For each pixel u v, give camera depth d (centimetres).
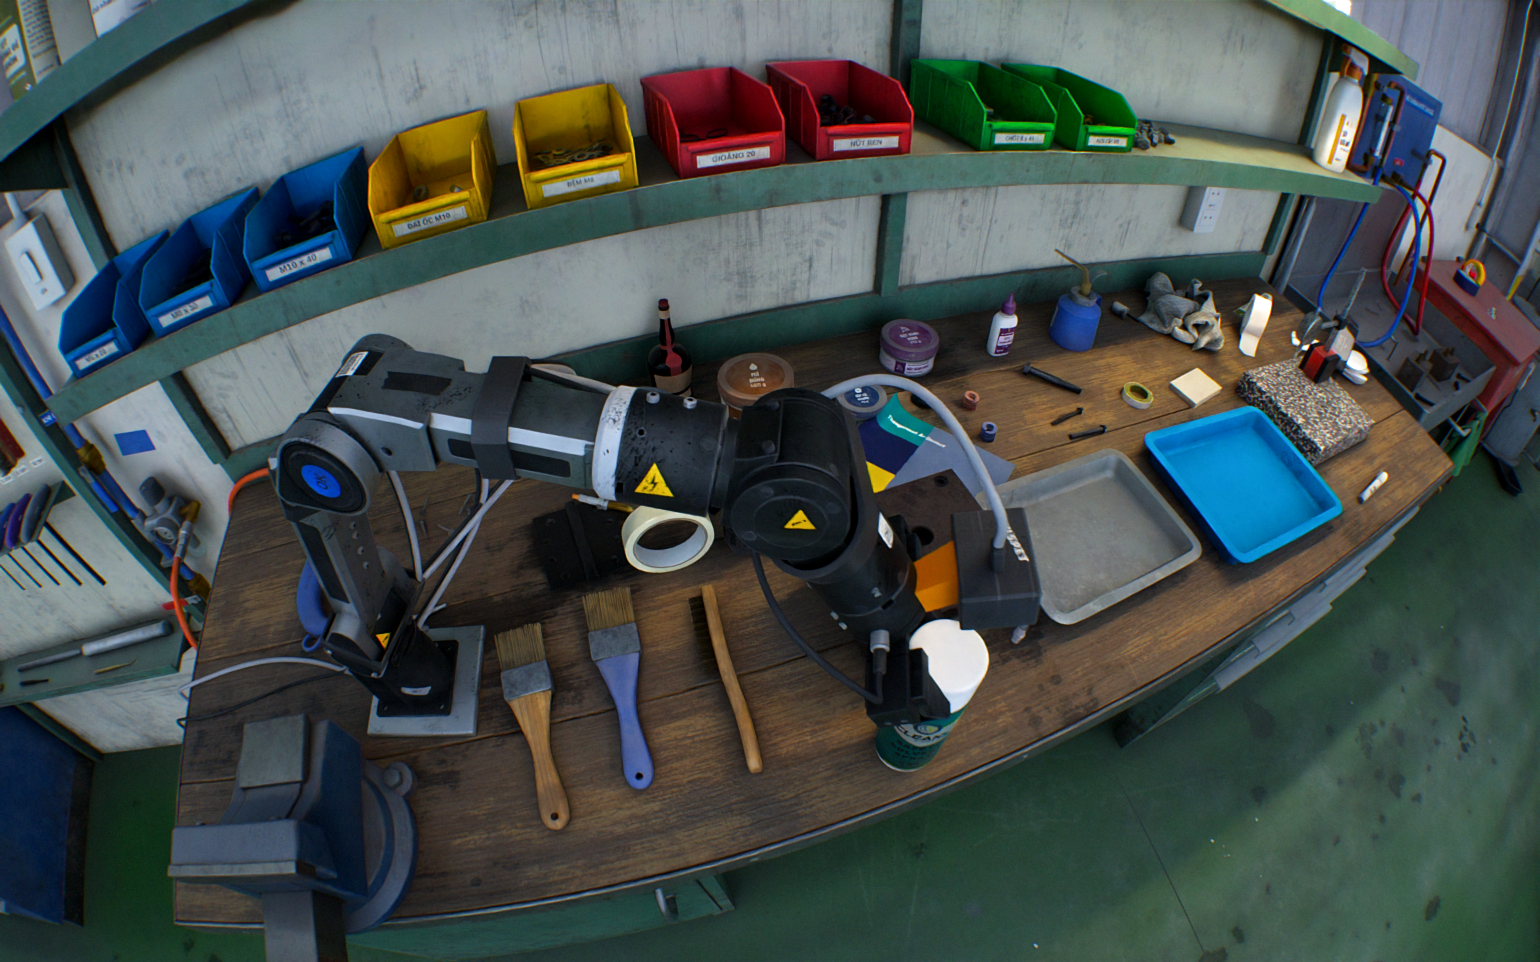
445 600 70.0
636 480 30.2
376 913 44.2
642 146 65.3
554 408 31.2
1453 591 145.1
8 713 89.3
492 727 59.5
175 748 131.0
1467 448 107.5
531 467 31.2
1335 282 133.8
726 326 93.8
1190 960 94.5
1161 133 77.3
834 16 65.0
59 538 65.1
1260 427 82.7
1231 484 77.1
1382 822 101.9
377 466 31.5
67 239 48.1
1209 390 89.9
